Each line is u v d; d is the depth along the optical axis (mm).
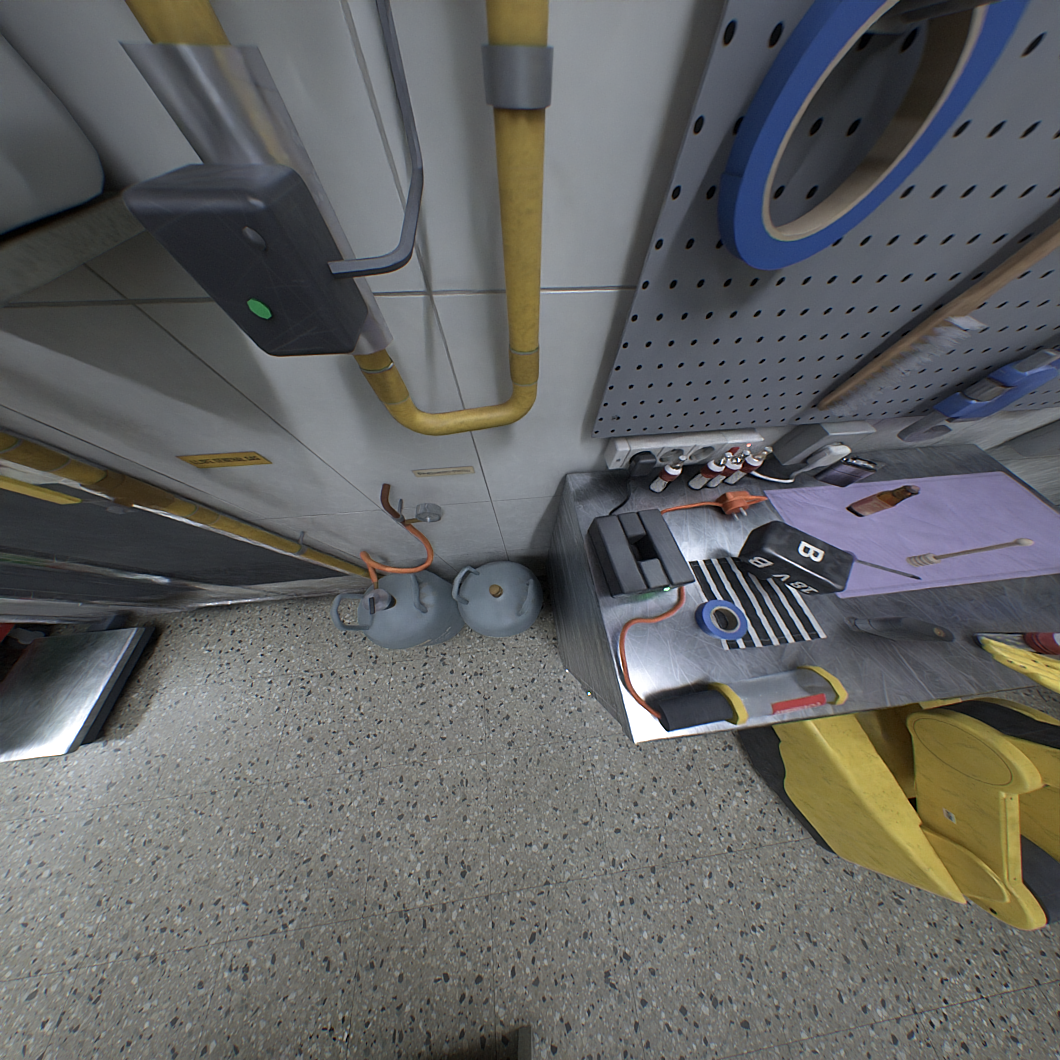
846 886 828
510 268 176
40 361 245
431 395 323
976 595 401
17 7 117
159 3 87
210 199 91
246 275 109
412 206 143
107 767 940
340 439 373
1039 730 523
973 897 586
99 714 976
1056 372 316
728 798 923
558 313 253
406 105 138
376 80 140
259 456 386
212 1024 694
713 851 861
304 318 125
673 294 228
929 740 612
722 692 306
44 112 119
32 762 943
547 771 952
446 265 213
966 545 443
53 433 316
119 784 918
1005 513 476
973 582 410
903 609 389
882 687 340
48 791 907
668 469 429
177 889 805
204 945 755
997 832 538
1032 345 319
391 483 486
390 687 1071
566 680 1092
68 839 853
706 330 260
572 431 408
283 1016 702
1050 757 485
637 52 141
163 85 96
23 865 824
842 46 117
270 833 866
